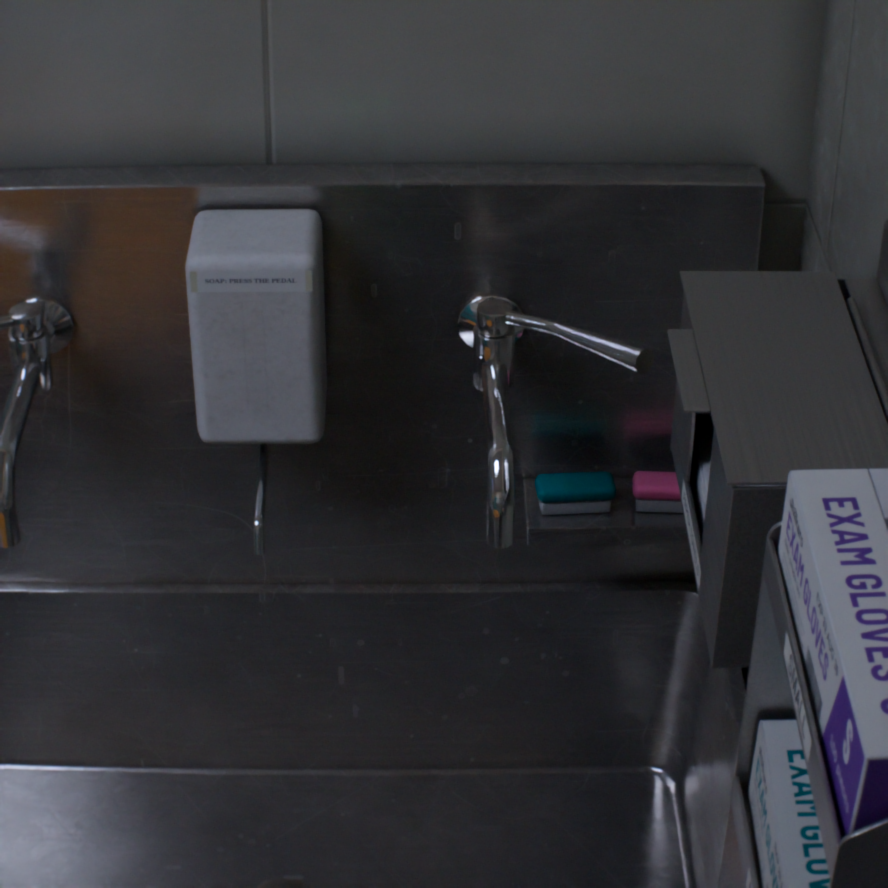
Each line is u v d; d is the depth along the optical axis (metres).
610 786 1.996
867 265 1.498
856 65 1.521
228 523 1.860
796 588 1.093
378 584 1.906
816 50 1.654
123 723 1.964
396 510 1.859
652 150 1.702
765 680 1.217
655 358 1.776
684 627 1.929
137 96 1.650
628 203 1.685
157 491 1.835
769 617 1.188
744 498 1.237
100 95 1.647
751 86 1.671
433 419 1.802
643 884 1.882
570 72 1.657
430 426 1.807
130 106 1.655
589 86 1.665
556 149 1.698
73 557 1.876
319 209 1.675
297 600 1.897
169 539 1.868
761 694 1.224
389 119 1.675
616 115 1.682
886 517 1.080
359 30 1.627
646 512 1.803
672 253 1.715
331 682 1.948
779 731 1.219
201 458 1.816
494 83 1.660
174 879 1.867
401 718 1.974
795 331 1.379
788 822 1.152
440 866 1.897
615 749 2.007
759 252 1.765
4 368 1.750
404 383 1.779
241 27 1.619
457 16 1.624
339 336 1.748
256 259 1.596
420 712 1.971
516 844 1.925
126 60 1.630
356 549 1.883
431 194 1.672
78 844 1.899
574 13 1.627
